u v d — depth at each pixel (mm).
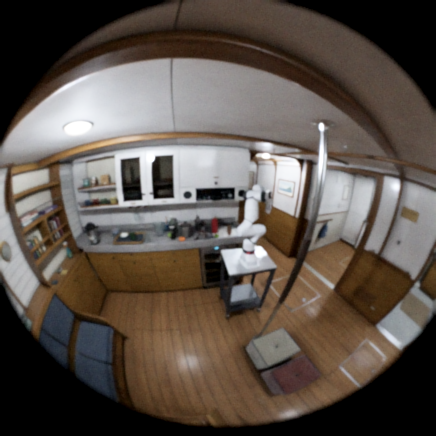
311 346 844
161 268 1572
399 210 802
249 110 463
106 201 1347
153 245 1426
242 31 69
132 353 680
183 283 1748
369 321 809
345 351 563
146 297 1586
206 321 1353
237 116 545
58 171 771
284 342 780
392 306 576
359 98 165
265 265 1242
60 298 477
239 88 292
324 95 200
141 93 263
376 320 707
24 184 334
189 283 1777
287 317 1361
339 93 166
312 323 1180
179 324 1264
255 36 79
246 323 1334
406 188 679
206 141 1232
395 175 800
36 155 300
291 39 68
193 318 1380
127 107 331
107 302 1275
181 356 823
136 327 1062
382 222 1042
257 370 672
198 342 1043
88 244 1238
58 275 666
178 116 526
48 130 182
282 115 469
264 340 832
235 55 123
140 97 286
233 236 1707
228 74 221
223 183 1611
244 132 846
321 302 1493
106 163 1354
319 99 264
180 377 542
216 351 940
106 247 1253
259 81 243
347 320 1026
